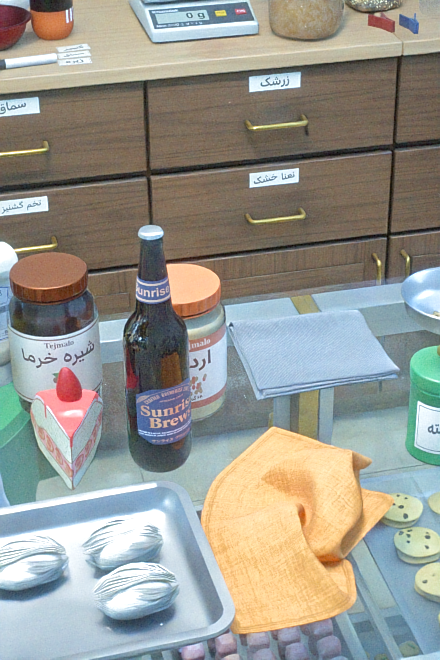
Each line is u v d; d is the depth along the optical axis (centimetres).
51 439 121.1
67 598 107.2
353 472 114.1
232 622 101.7
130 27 257.6
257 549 109.5
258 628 104.0
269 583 107.9
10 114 238.7
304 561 106.7
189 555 110.8
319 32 246.3
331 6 246.1
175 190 254.2
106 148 246.5
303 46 246.5
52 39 250.5
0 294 129.8
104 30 256.2
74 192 249.4
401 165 263.2
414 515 155.7
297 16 245.1
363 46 246.9
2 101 237.1
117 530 109.2
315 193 261.8
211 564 107.0
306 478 115.5
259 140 253.1
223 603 103.1
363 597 147.3
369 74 251.6
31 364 125.4
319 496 112.2
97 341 127.7
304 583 106.5
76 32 255.4
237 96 247.5
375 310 150.1
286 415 158.0
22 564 106.5
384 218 268.5
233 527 112.3
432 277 147.2
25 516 113.6
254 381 134.7
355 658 134.3
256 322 142.3
